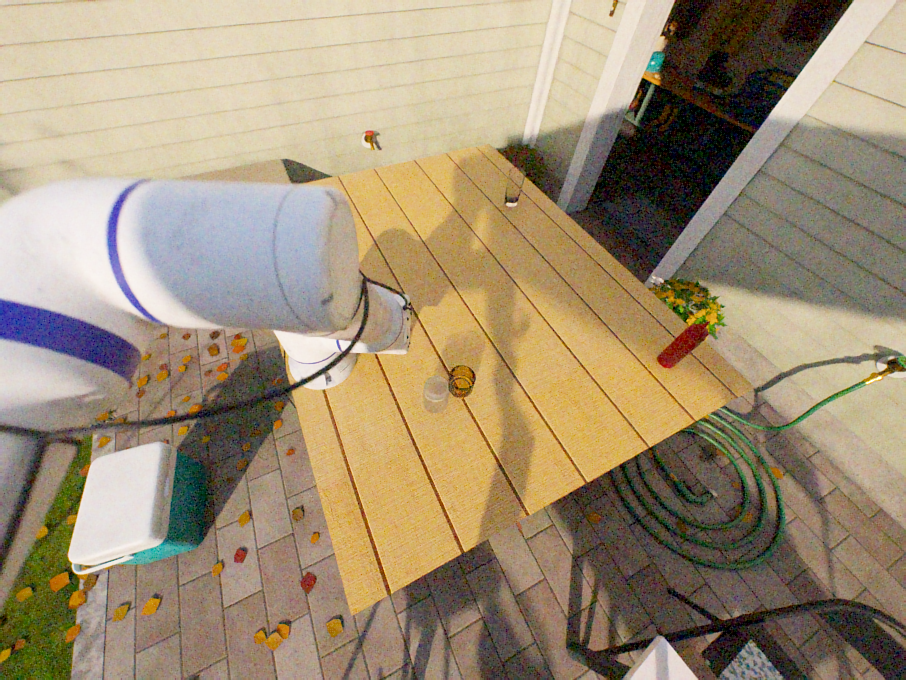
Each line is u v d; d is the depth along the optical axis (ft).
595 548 4.831
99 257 0.772
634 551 4.824
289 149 7.128
